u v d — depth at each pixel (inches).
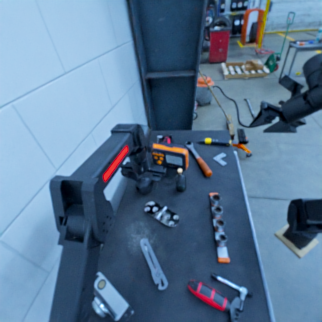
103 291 16.24
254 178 78.04
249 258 19.38
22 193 16.02
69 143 21.61
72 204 13.57
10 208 15.02
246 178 78.52
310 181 73.71
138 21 36.90
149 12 36.73
